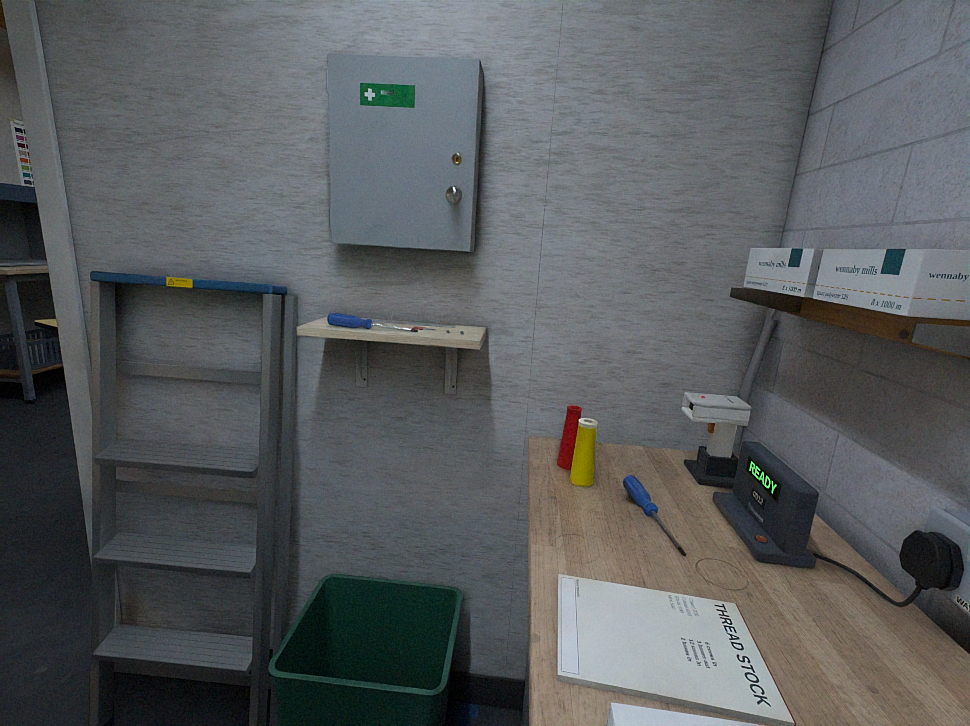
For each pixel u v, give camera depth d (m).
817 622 0.575
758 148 0.994
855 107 0.836
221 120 1.077
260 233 1.126
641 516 0.774
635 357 1.113
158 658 1.173
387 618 1.233
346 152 0.991
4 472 2.457
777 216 1.020
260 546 1.141
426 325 1.094
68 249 1.163
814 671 0.508
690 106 0.988
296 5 1.012
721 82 0.974
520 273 1.093
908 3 0.743
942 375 0.623
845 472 0.782
